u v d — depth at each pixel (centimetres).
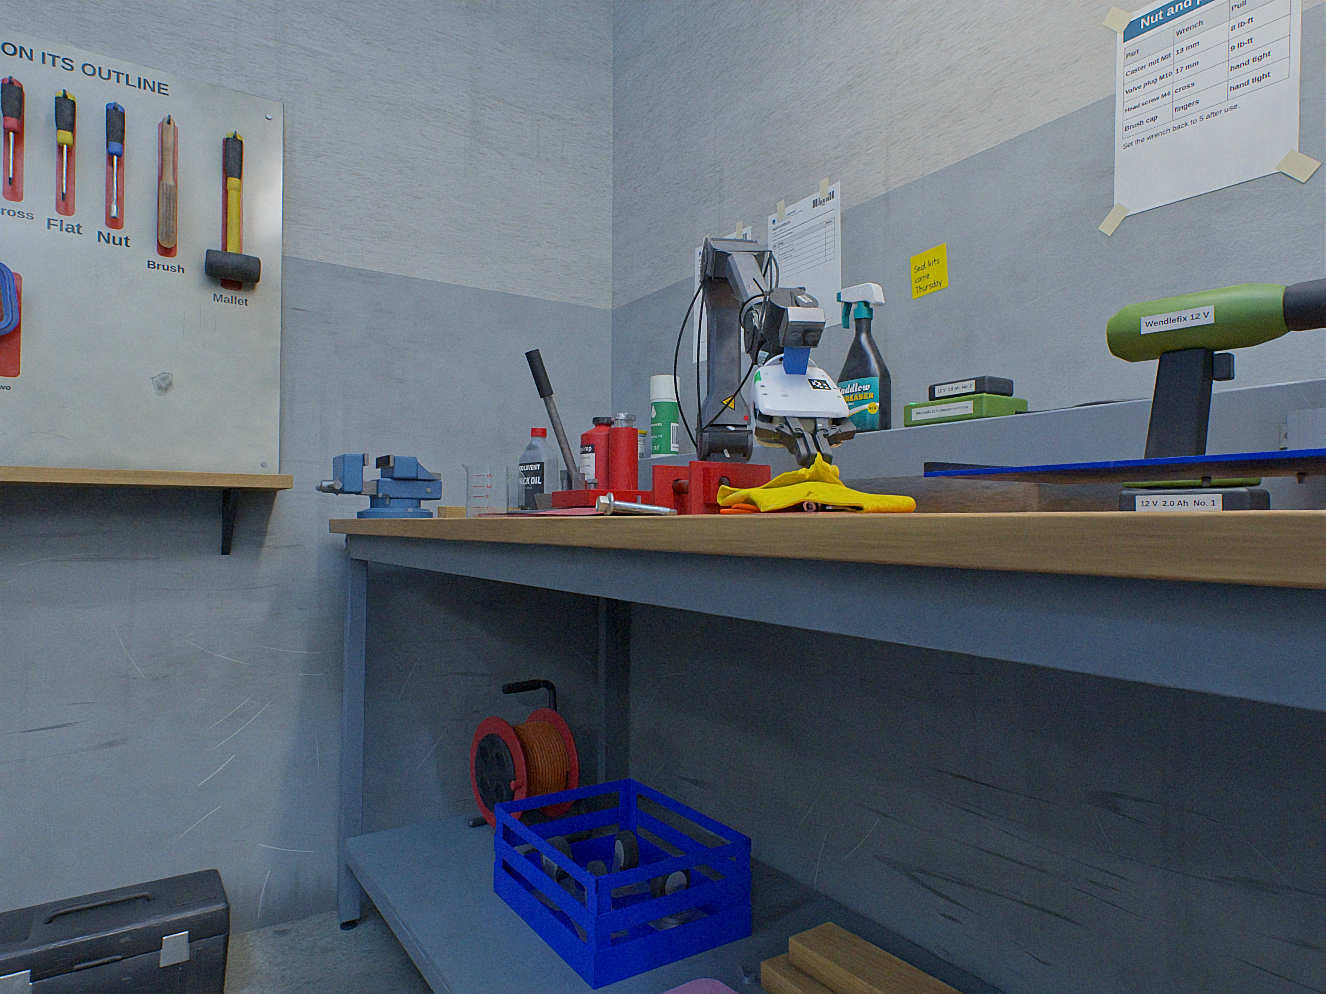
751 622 184.1
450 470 212.5
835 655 162.5
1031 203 129.7
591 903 127.5
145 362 175.8
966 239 139.5
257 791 186.9
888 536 52.9
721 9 198.3
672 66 215.5
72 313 169.3
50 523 168.0
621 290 235.1
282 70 193.5
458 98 216.2
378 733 201.3
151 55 179.6
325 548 195.7
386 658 202.7
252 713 186.7
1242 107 106.0
